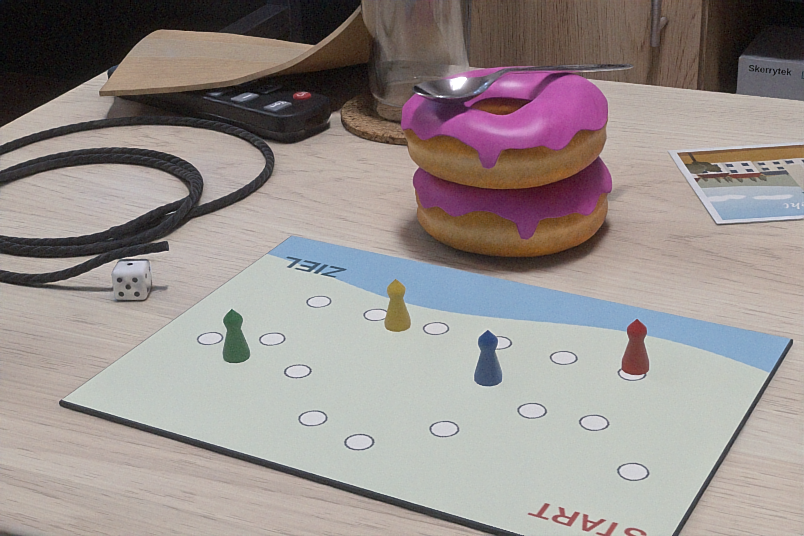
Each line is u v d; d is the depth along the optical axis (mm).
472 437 556
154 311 667
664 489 520
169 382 602
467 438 556
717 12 1753
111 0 2162
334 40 879
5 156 855
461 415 571
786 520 506
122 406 586
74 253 723
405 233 735
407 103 707
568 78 702
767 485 525
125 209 776
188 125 892
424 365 608
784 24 1883
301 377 602
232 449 555
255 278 688
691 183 779
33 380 614
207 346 629
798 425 560
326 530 510
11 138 882
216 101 878
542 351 615
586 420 564
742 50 1926
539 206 684
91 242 735
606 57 1766
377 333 634
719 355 606
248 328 643
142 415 579
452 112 674
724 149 822
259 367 611
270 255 711
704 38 1723
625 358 595
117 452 561
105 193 798
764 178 781
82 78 2315
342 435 561
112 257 680
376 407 578
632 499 516
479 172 670
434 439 556
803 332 627
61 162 833
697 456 539
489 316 645
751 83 1773
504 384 591
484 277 681
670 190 773
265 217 760
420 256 710
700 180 782
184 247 730
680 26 1708
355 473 537
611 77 1774
